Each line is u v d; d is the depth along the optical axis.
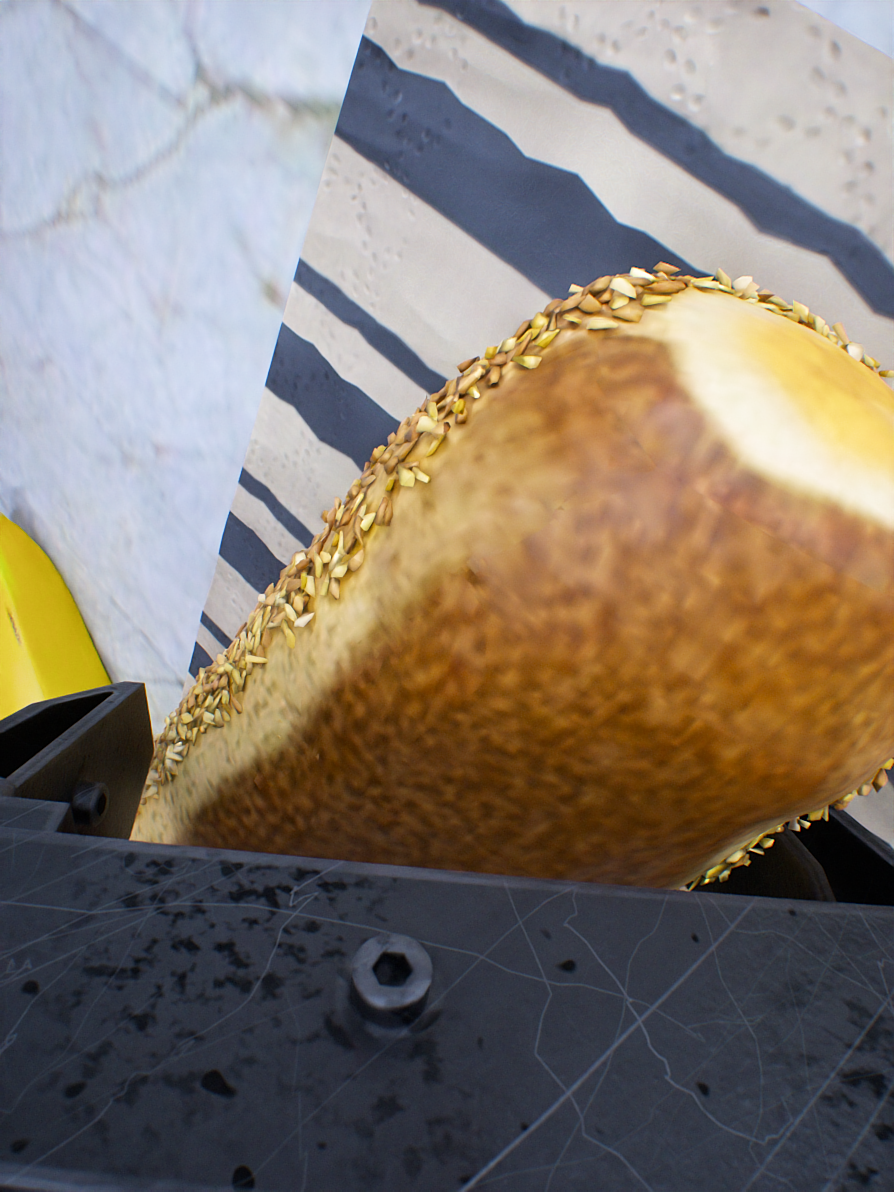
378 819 0.096
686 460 0.062
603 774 0.078
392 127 0.121
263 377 0.162
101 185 0.169
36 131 0.175
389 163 0.124
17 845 0.054
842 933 0.053
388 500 0.078
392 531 0.077
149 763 0.129
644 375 0.064
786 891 0.088
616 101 0.101
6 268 0.204
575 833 0.086
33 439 0.231
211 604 0.206
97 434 0.209
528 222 0.115
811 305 0.097
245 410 0.170
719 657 0.067
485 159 0.115
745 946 0.052
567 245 0.113
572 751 0.078
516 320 0.122
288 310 0.150
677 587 0.065
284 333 0.153
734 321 0.070
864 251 0.091
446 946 0.050
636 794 0.079
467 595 0.072
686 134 0.098
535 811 0.086
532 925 0.052
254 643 0.102
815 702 0.068
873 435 0.066
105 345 0.191
